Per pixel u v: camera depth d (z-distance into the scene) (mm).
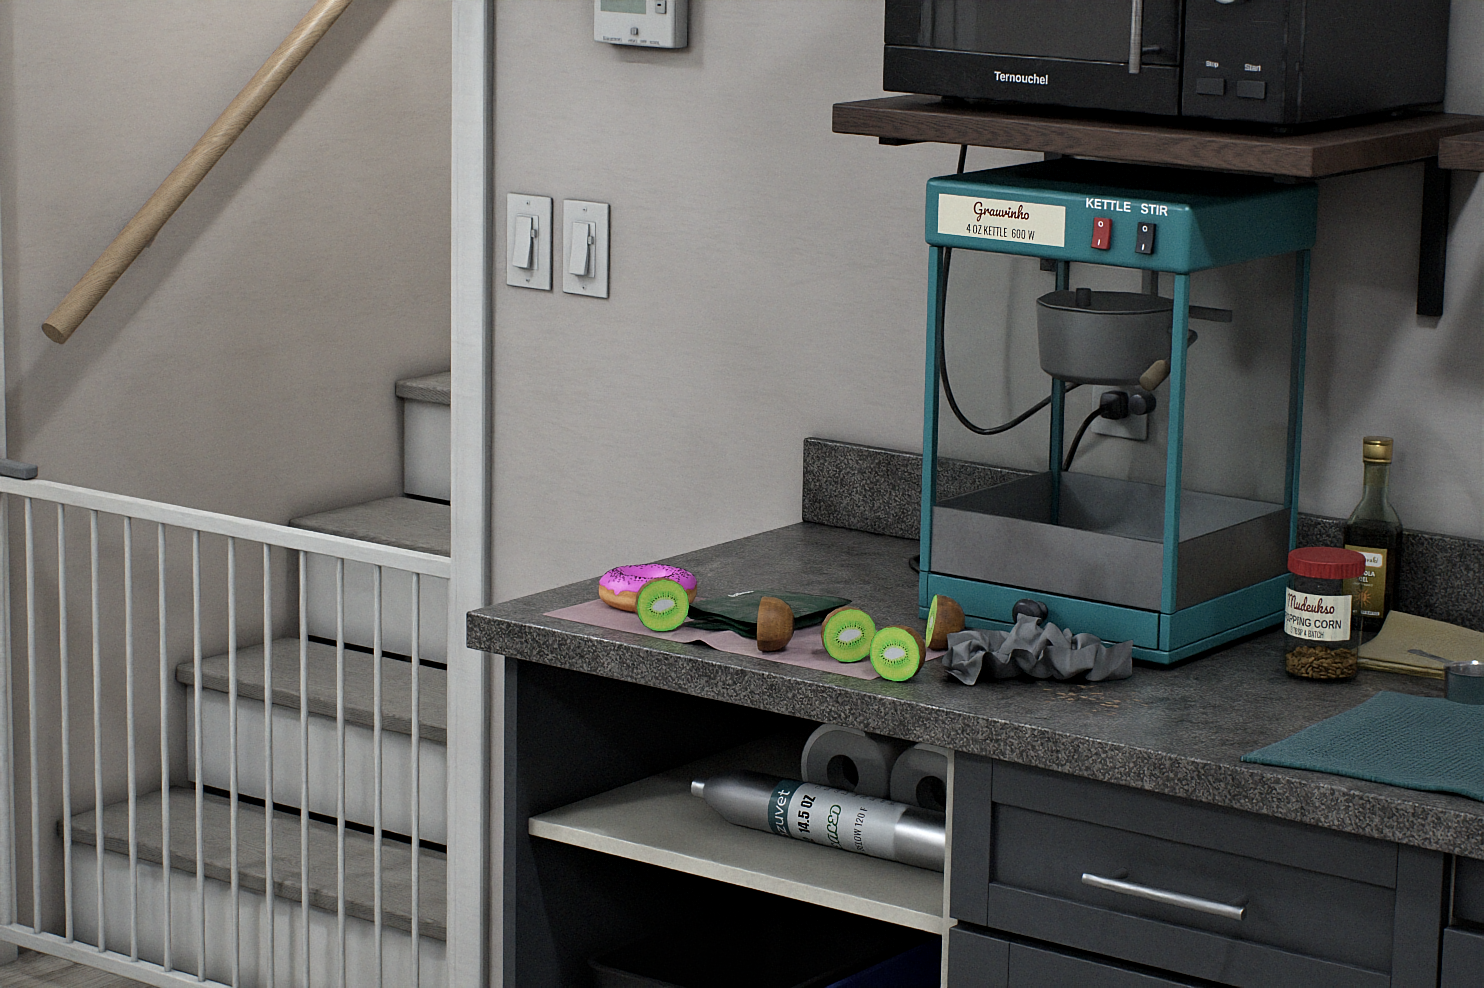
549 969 3998
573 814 3947
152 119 5525
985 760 3514
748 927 4238
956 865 3554
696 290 4396
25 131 5325
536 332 4556
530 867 3946
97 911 5573
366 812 5558
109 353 5519
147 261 5557
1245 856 3367
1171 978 3435
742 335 4365
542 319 4547
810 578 4040
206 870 5379
